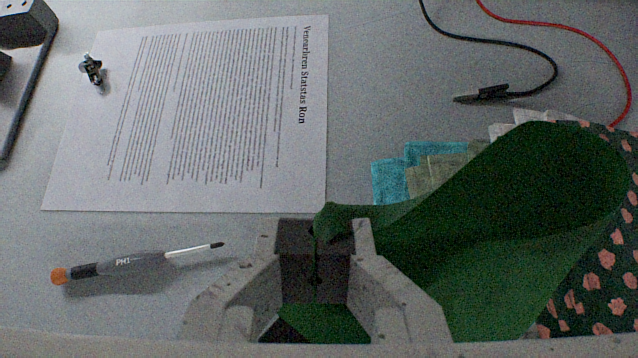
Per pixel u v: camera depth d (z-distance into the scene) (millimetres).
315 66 352
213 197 310
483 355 56
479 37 351
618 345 56
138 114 349
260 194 308
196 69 363
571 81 325
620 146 248
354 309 94
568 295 205
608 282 202
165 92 356
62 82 376
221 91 350
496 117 317
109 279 292
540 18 355
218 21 386
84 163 334
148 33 389
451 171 274
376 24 367
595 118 309
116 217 312
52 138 350
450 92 330
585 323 194
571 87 322
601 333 191
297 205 301
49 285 293
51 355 54
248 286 80
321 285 95
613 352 55
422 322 70
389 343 66
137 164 329
